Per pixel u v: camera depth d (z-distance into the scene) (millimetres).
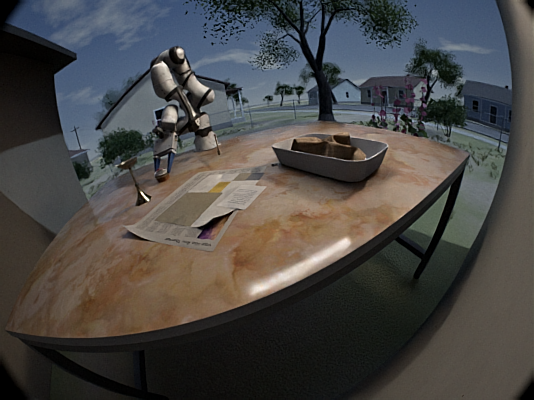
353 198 362
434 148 593
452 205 640
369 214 307
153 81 642
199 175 648
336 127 1150
